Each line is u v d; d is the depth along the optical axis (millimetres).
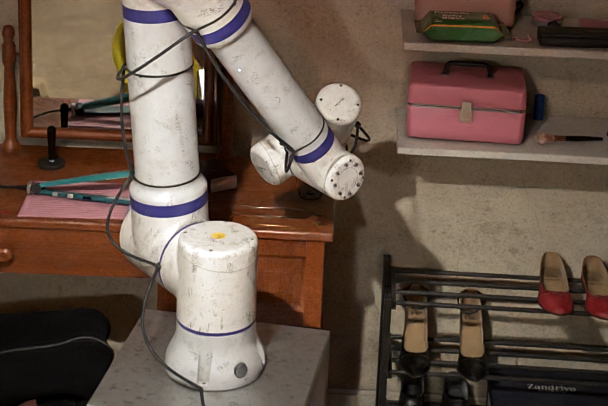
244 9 2840
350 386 4090
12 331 3507
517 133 3606
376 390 4042
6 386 3277
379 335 3992
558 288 3829
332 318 4029
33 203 3529
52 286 4023
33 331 3492
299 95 2996
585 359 3908
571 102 3821
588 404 3840
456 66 3733
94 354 3378
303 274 3487
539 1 3742
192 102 3010
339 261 3977
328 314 4026
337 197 3113
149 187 3036
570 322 4011
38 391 3280
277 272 3486
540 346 3965
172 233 3042
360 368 4072
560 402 3842
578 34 3509
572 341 4028
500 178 3891
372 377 4079
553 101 3822
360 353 4058
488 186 3899
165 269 3019
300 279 3497
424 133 3626
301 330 3223
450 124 3613
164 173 3017
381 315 3973
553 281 3862
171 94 2961
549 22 3596
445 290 3994
